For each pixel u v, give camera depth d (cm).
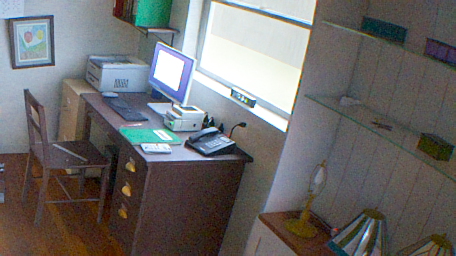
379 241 153.7
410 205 156.5
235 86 288.6
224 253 291.4
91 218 336.1
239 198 275.8
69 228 323.3
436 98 140.1
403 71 153.9
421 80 145.9
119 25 387.1
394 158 163.3
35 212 339.7
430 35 137.8
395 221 164.2
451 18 126.3
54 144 332.7
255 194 260.5
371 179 176.1
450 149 126.3
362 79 175.8
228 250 289.1
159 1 328.7
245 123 264.0
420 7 139.5
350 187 188.2
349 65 178.4
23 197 350.1
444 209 140.3
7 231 316.6
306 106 184.8
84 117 355.3
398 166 161.6
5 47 380.5
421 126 148.7
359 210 183.5
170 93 309.2
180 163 250.2
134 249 277.3
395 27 137.2
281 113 248.7
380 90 167.0
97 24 383.7
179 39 330.6
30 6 367.2
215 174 260.6
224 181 264.2
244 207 271.3
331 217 200.4
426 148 132.1
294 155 196.4
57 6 370.7
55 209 344.7
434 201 144.9
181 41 325.4
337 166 195.2
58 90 407.2
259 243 211.2
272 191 204.1
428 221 147.9
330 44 172.0
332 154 197.8
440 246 124.0
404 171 158.7
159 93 342.2
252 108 257.9
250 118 258.2
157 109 319.8
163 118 307.5
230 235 286.5
